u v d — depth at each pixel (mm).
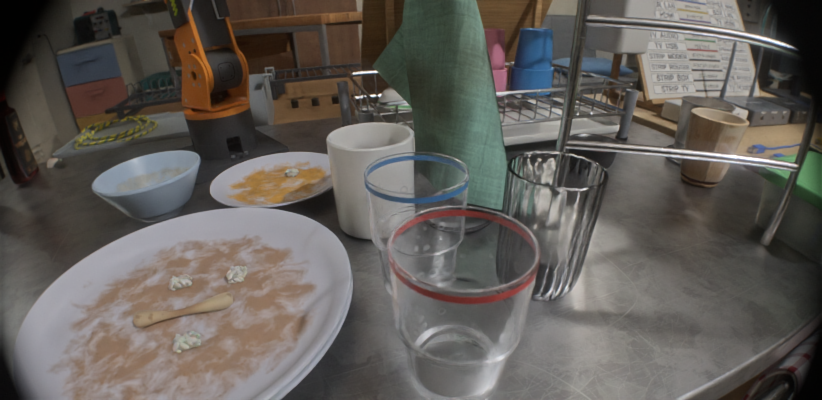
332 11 2406
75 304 260
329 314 242
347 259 279
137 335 238
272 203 414
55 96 2127
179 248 328
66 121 2251
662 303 269
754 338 231
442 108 352
